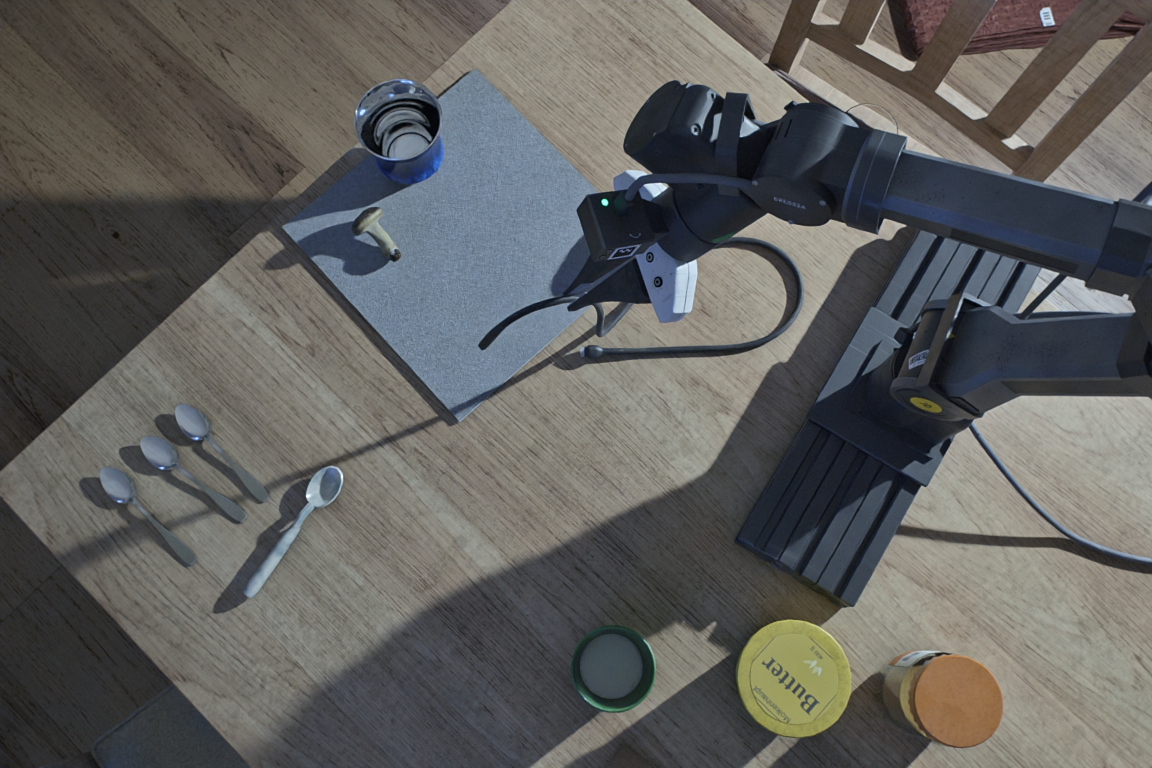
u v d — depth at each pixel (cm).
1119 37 192.5
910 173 61.2
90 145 188.4
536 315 102.3
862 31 130.3
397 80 98.0
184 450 99.8
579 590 96.8
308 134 188.8
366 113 98.4
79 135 188.9
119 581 97.1
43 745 165.4
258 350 102.0
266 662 95.4
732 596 96.7
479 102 107.4
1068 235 57.5
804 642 88.4
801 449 95.6
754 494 98.8
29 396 178.1
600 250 70.2
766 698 87.4
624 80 108.4
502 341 101.7
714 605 96.5
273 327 102.5
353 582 97.0
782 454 99.6
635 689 91.2
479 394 100.5
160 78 191.4
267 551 97.7
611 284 81.0
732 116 64.6
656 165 68.0
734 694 94.7
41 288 182.4
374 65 191.9
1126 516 98.2
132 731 122.8
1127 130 188.7
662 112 67.0
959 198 59.9
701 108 64.7
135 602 96.6
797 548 93.6
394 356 101.8
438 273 103.3
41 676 167.8
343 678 95.1
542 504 98.6
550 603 96.6
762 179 63.1
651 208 72.9
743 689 87.6
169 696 123.8
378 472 99.3
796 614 96.3
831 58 192.0
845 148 62.1
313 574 97.2
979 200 59.5
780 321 102.6
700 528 98.1
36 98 190.5
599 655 92.5
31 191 186.5
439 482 99.1
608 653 92.6
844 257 104.0
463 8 194.4
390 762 93.5
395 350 101.5
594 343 102.1
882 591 96.7
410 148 105.2
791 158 62.1
